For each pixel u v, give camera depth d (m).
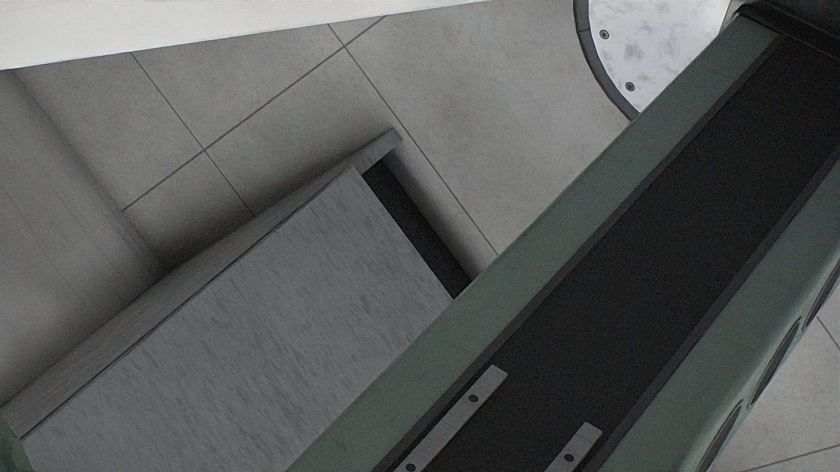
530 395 0.828
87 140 2.153
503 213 1.769
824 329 1.595
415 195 1.836
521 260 0.903
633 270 0.911
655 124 1.016
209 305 1.540
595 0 1.216
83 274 2.128
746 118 1.036
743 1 1.133
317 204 1.664
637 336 0.873
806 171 1.006
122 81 2.038
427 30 1.687
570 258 0.908
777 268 0.934
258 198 2.006
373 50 1.749
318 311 1.618
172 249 2.175
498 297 0.878
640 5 1.195
